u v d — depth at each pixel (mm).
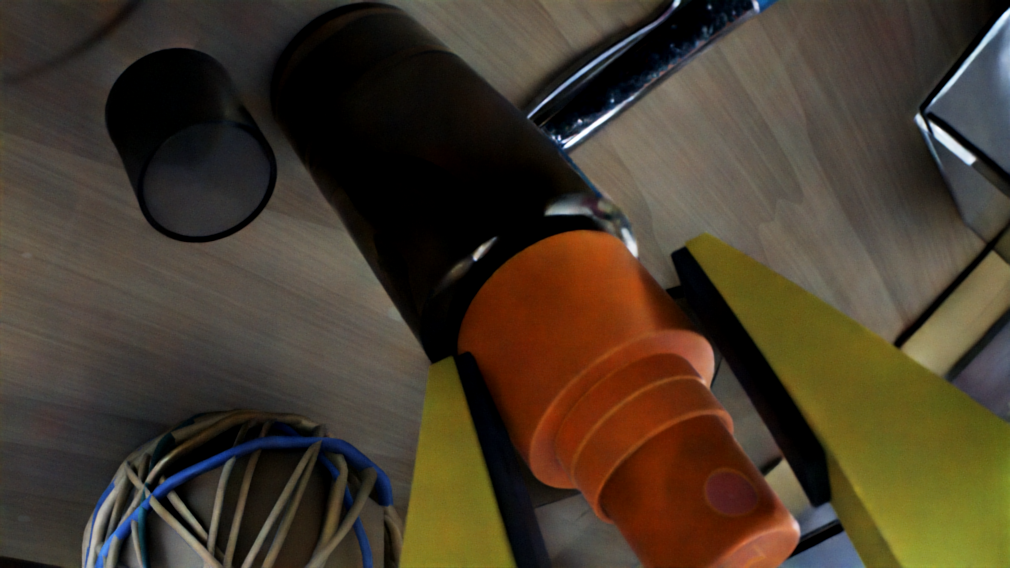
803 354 71
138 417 181
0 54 116
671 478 80
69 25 117
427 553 80
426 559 80
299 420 178
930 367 300
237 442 160
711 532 75
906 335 285
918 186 219
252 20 126
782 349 73
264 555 152
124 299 158
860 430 64
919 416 61
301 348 183
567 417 88
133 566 156
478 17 139
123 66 125
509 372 91
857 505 62
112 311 159
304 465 155
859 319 262
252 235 158
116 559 155
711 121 174
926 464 58
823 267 231
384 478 179
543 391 87
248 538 152
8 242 140
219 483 152
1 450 173
